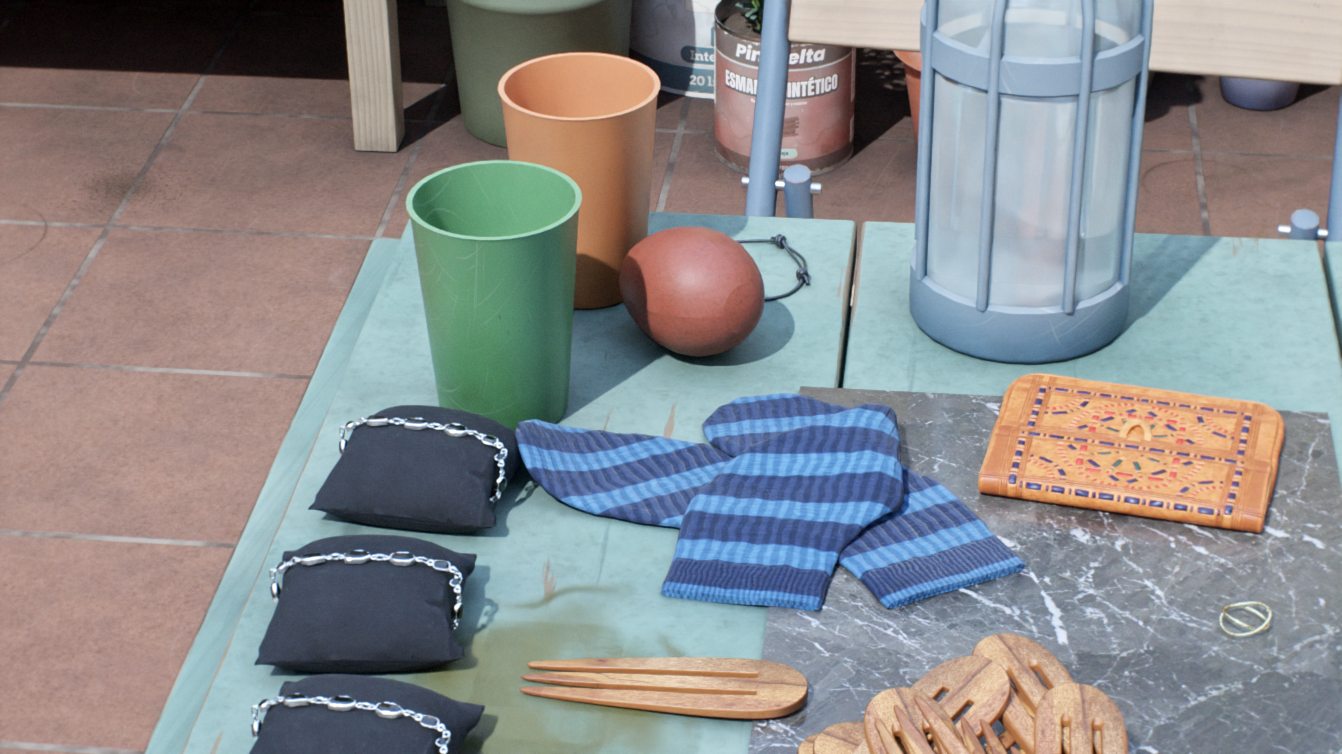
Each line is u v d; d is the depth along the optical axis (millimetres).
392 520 1132
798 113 3036
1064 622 1075
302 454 1237
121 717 2235
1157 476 1145
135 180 3091
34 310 2830
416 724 976
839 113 3064
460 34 3111
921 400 1223
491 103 3126
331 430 1209
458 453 1134
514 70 1288
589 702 1033
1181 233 2953
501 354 1174
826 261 1342
